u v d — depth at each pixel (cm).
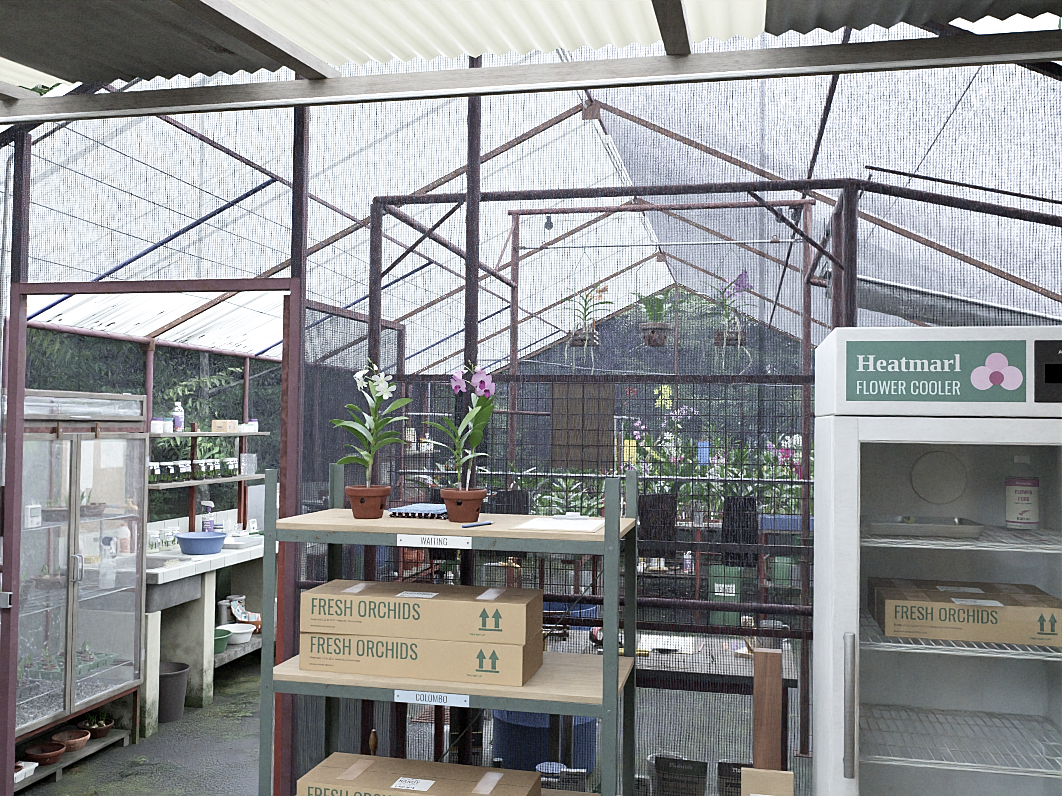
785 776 248.5
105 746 470.1
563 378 314.7
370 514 271.3
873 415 216.6
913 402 208.5
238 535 652.7
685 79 274.6
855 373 211.1
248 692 582.8
